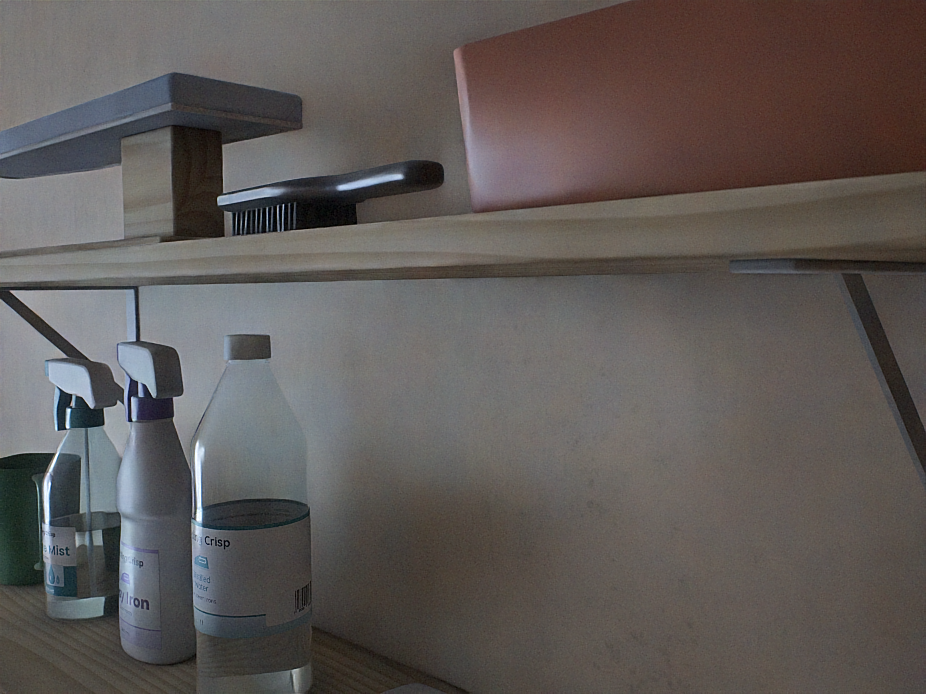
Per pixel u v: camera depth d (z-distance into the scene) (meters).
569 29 0.324
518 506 0.631
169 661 0.722
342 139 0.750
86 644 0.770
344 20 0.741
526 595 0.630
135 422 0.739
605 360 0.574
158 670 0.715
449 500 0.680
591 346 0.581
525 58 0.339
